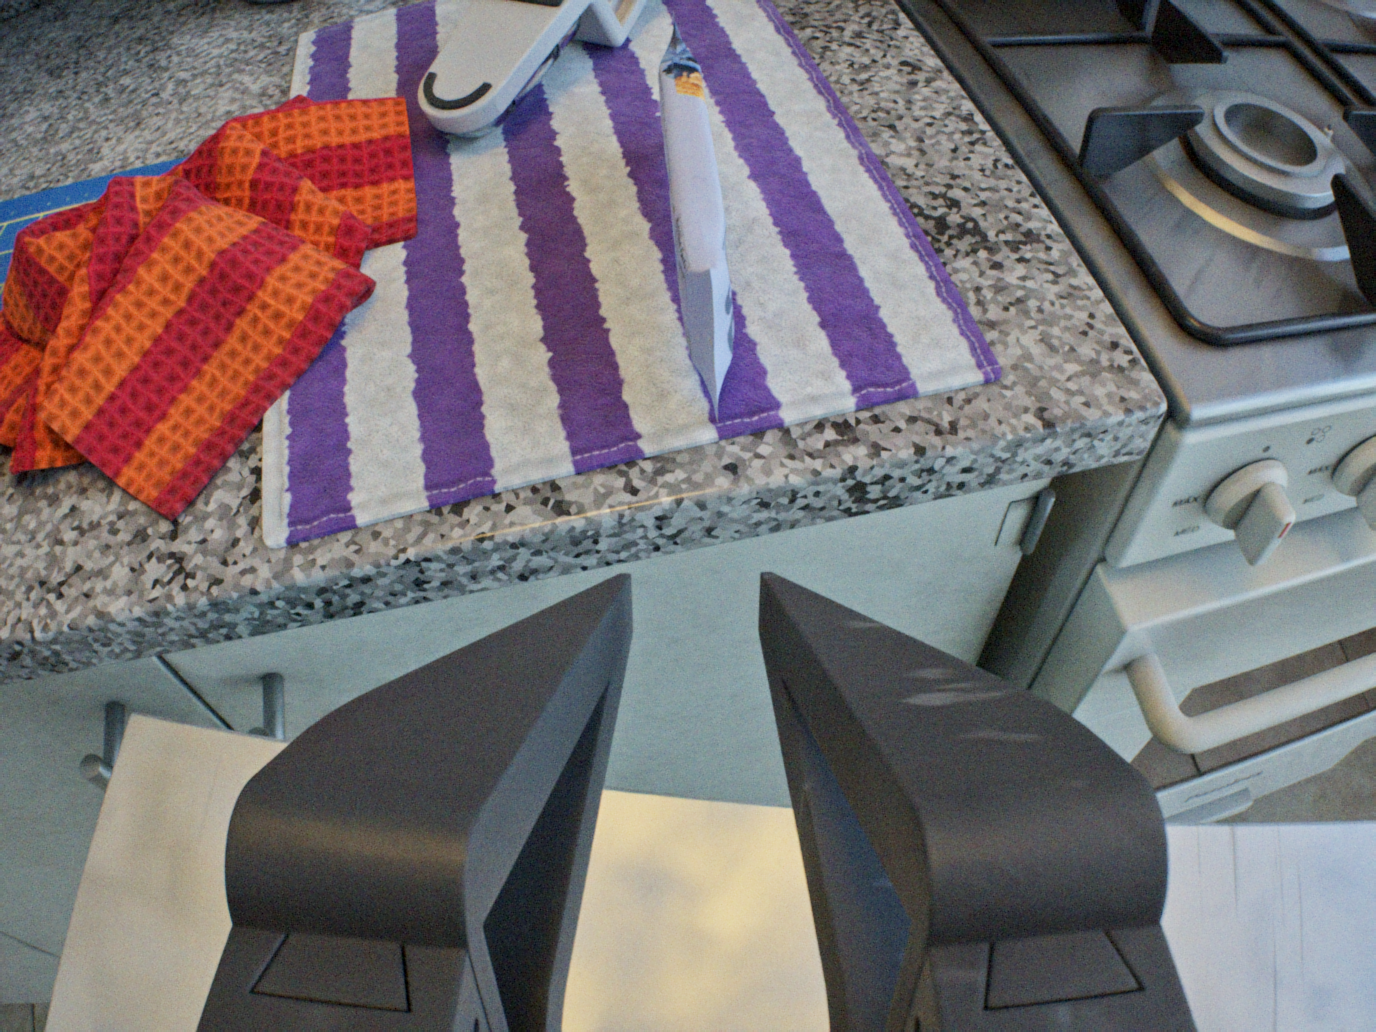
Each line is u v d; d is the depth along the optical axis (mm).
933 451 322
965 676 99
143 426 334
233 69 489
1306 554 455
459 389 341
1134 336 383
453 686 98
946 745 83
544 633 115
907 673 101
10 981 834
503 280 369
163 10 552
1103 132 411
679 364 342
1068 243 373
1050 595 522
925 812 72
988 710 90
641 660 476
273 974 67
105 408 327
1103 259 403
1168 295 383
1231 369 368
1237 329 370
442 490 319
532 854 112
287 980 67
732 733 571
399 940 70
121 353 331
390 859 70
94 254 333
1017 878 69
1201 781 761
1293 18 526
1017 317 351
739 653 491
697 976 240
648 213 385
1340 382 364
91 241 343
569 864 111
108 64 518
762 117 419
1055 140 442
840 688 98
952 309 351
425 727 88
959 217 382
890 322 349
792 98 427
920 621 504
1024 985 66
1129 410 327
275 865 70
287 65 483
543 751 94
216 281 345
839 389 333
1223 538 447
